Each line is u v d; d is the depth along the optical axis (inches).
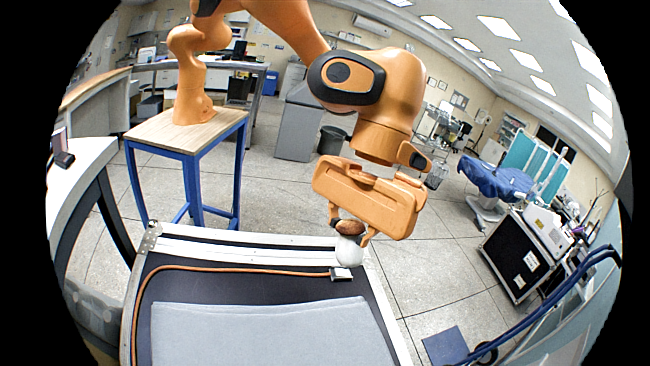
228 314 12.77
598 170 91.01
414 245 68.27
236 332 11.93
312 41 13.60
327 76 10.41
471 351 38.69
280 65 164.26
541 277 45.43
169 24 99.16
